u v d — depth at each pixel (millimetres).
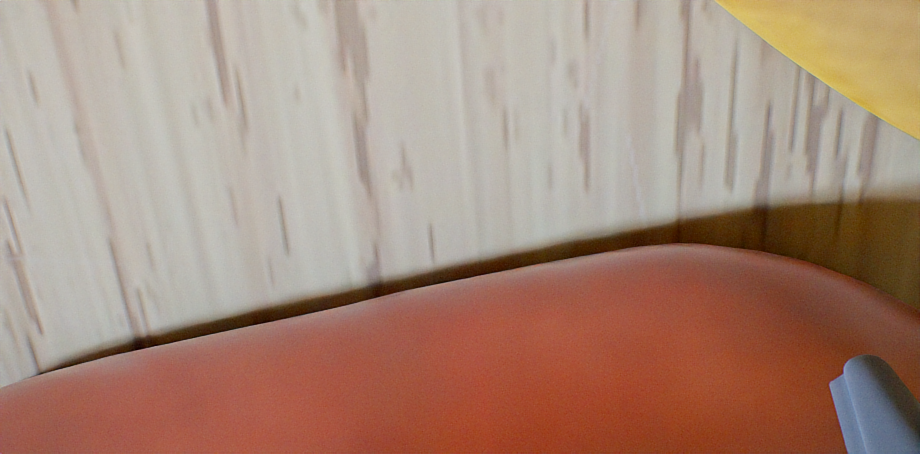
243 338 145
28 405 145
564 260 143
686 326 134
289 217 144
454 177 142
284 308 151
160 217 143
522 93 136
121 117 135
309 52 132
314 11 129
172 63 132
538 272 142
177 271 147
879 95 119
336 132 138
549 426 132
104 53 131
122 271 147
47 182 140
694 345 133
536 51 133
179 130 137
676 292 136
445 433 133
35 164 138
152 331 152
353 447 135
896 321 133
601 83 136
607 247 148
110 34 130
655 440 129
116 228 143
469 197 143
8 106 134
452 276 149
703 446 128
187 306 150
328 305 151
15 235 143
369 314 143
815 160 142
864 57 115
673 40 133
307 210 143
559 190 143
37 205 141
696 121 139
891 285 153
